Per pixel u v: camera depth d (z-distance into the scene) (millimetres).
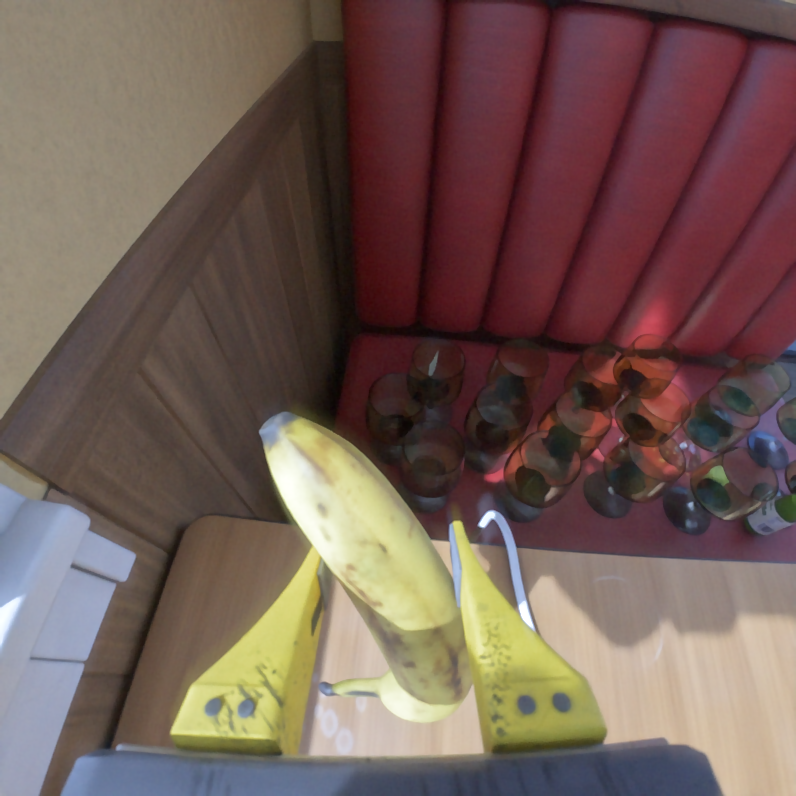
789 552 602
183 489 345
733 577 314
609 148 558
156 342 290
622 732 254
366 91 532
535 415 754
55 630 199
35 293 189
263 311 496
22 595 150
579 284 728
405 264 730
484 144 565
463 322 821
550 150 563
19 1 152
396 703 185
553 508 648
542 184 600
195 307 339
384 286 766
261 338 498
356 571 135
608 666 278
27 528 165
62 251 202
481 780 73
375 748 250
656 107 505
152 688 265
